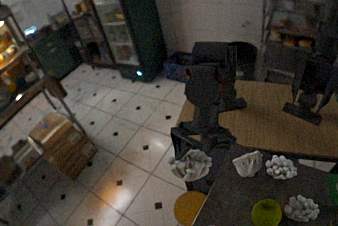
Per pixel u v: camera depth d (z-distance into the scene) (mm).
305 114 793
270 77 2230
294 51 1722
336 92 1423
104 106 2573
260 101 947
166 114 2230
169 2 2220
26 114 2922
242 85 1059
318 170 596
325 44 401
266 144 769
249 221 546
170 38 2641
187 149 405
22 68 1678
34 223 1523
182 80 2568
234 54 568
